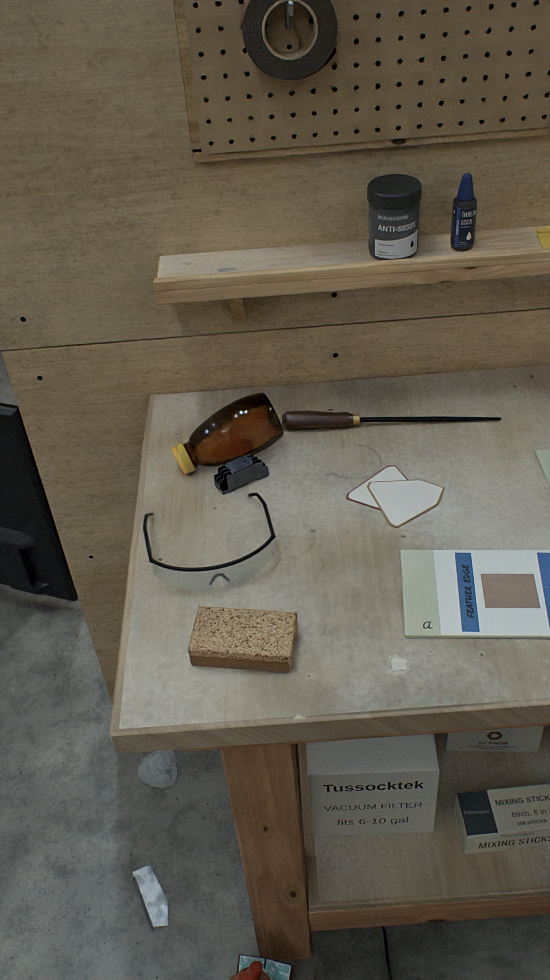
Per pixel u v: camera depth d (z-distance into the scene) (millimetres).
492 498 1130
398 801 1409
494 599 998
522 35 1024
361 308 1275
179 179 1141
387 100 1066
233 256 1193
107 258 1209
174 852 1687
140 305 1258
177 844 1698
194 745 924
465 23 1013
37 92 1064
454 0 997
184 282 1127
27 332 1279
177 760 1834
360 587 1032
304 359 1328
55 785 1809
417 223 1131
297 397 1320
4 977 1537
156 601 1037
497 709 903
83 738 1888
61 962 1550
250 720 907
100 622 1698
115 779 1810
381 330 1300
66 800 1782
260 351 1316
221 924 1581
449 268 1129
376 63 1058
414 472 1177
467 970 1498
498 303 1279
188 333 1291
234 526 1122
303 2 962
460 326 1301
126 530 1543
